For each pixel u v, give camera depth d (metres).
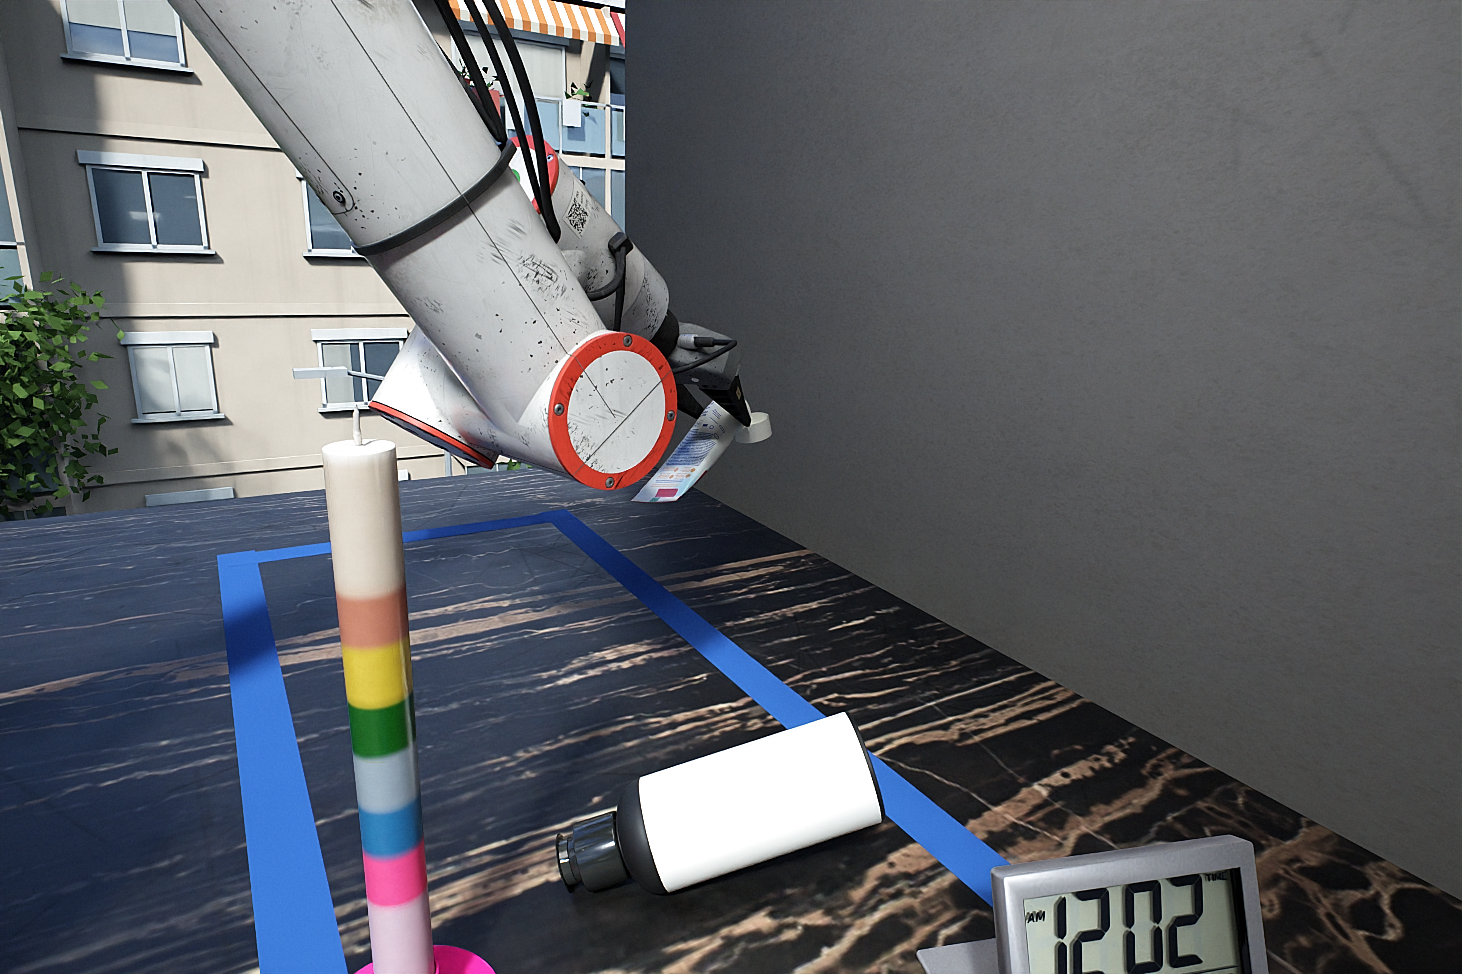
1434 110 0.476
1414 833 0.524
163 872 0.416
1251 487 0.585
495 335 0.381
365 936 0.383
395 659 0.293
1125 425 0.662
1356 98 0.507
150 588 0.738
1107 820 0.483
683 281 1.243
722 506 1.032
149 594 0.726
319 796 0.477
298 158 0.332
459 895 0.410
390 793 0.303
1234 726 0.614
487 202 0.356
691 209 1.200
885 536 0.921
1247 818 0.490
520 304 0.378
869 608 0.756
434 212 0.344
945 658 0.669
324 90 0.309
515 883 0.419
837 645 0.683
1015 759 0.538
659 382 0.438
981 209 0.759
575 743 0.537
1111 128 0.644
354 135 0.320
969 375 0.793
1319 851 0.464
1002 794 0.503
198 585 0.748
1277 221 0.552
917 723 0.575
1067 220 0.685
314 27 0.298
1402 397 0.505
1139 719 0.680
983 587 0.807
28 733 0.524
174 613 0.692
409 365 0.482
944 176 0.792
